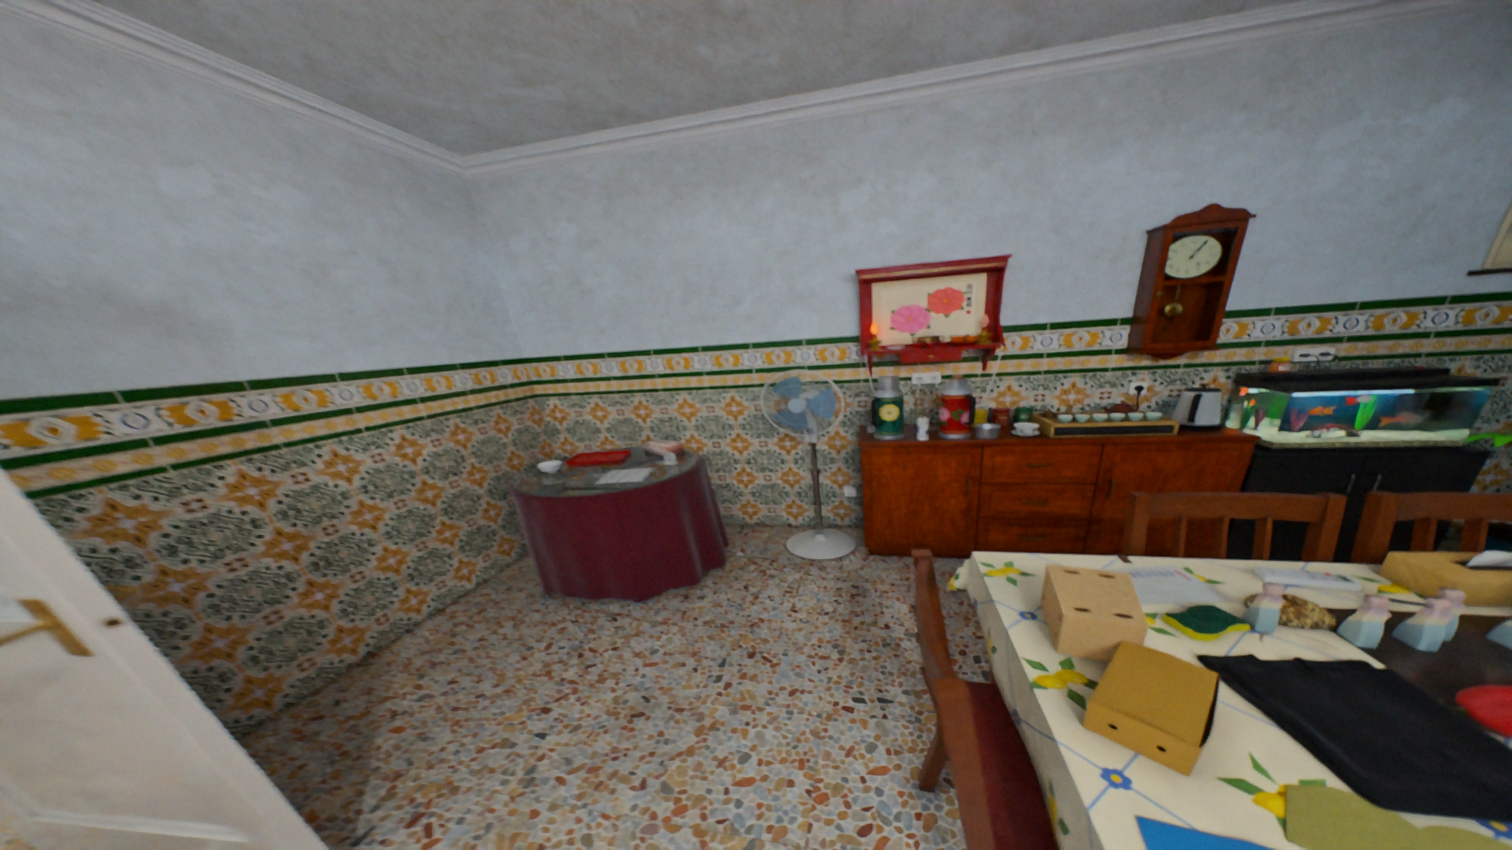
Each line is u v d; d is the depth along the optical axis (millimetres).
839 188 2096
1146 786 571
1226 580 987
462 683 1689
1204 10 1538
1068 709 691
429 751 1405
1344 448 1837
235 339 1522
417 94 1707
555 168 2299
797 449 2666
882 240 2149
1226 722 651
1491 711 599
